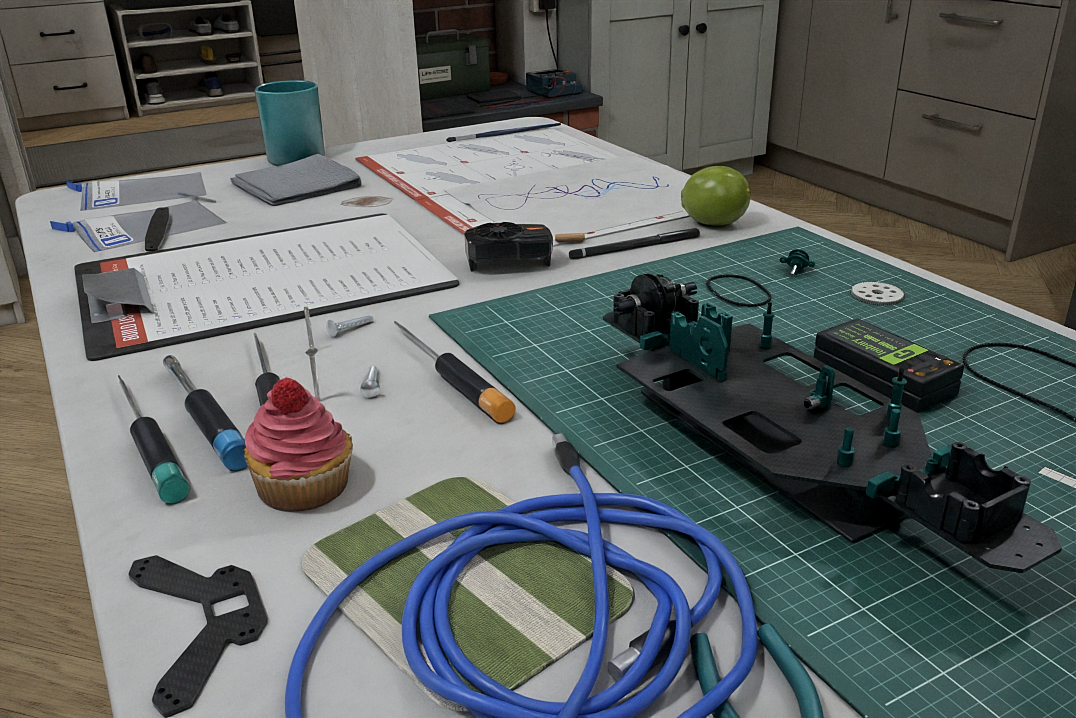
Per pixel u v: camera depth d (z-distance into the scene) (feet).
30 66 14.387
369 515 1.851
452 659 1.475
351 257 3.053
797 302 2.680
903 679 1.443
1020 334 2.475
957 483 1.691
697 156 11.269
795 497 1.844
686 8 10.365
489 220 3.358
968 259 9.375
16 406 7.133
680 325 2.123
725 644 1.528
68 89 14.758
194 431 2.142
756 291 2.754
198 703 1.440
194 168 4.046
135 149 13.646
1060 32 8.283
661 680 1.413
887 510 1.802
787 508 1.829
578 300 2.721
